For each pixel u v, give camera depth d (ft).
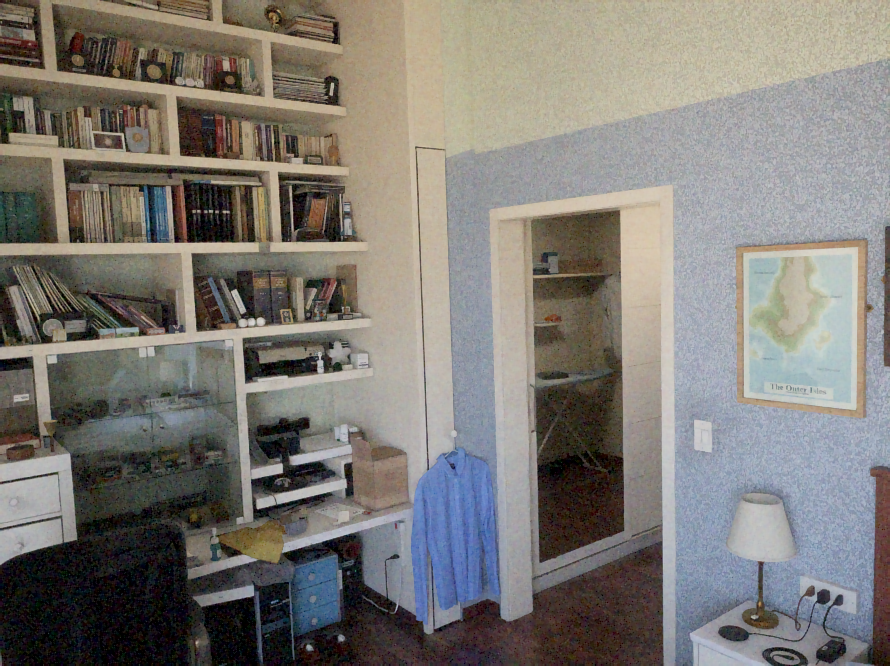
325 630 12.037
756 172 8.089
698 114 8.600
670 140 8.927
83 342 9.611
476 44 11.602
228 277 12.319
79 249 9.525
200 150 11.268
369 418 12.680
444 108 11.437
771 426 8.196
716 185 8.484
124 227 10.400
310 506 11.813
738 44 8.135
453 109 11.548
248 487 11.135
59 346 9.438
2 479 8.110
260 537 10.287
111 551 6.738
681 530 9.266
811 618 7.530
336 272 13.112
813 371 7.727
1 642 6.342
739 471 8.558
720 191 8.451
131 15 10.258
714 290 8.624
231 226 11.673
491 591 12.292
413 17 11.000
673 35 8.774
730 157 8.319
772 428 8.191
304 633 11.908
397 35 11.074
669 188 8.949
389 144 11.489
